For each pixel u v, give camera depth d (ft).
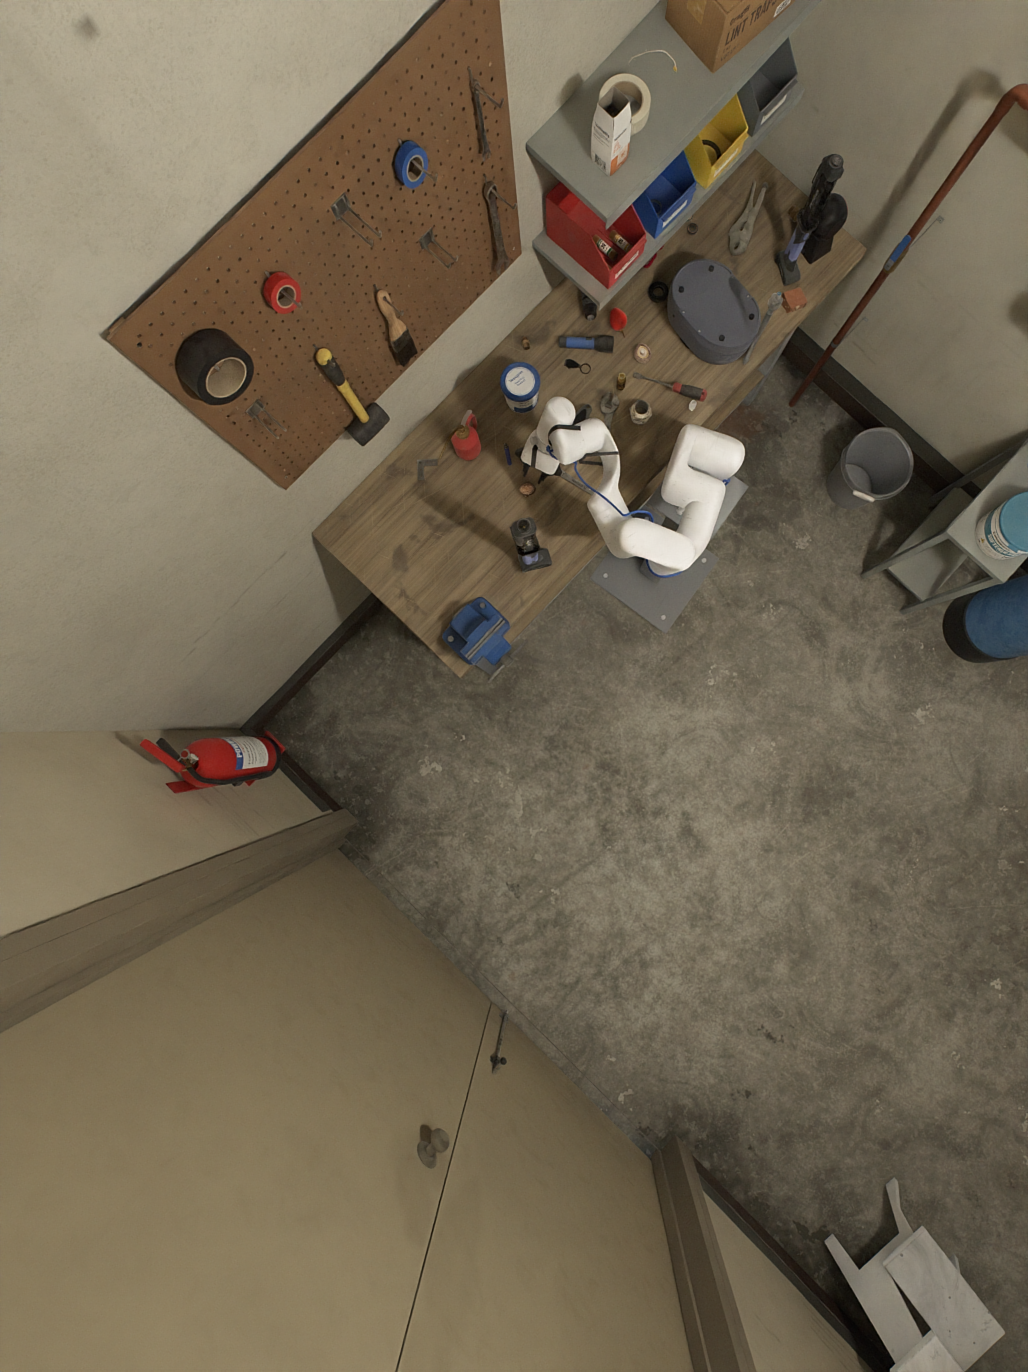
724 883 8.587
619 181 4.478
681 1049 8.411
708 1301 6.107
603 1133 7.835
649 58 4.549
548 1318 4.839
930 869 8.610
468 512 6.031
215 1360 3.092
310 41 2.987
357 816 8.643
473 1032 7.365
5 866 3.815
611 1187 6.979
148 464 3.957
